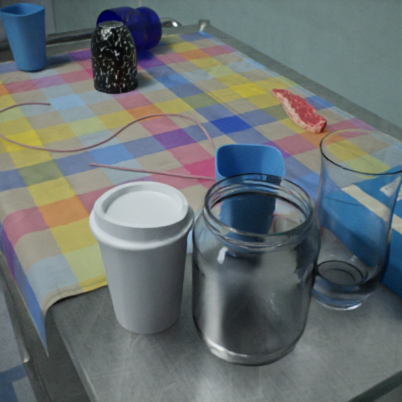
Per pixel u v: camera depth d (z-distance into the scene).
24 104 0.813
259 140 0.736
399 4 0.841
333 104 0.839
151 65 0.958
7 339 1.629
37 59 0.911
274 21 1.127
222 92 0.866
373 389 0.415
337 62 0.997
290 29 1.089
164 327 0.456
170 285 0.427
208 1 1.334
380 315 0.477
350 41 0.954
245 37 1.237
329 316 0.475
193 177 0.653
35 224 0.571
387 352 0.443
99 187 0.635
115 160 0.686
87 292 0.494
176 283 0.433
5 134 0.738
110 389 0.410
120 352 0.439
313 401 0.404
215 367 0.428
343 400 0.406
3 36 3.912
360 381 0.420
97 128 0.756
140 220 0.410
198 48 1.035
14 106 0.806
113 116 0.789
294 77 0.926
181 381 0.417
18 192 0.620
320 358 0.437
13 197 0.610
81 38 1.109
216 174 0.482
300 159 0.696
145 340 0.449
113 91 0.850
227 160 0.527
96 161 0.683
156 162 0.684
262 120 0.786
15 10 0.908
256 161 0.530
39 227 0.567
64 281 0.502
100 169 0.668
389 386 0.426
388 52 0.886
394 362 0.435
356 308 0.483
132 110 0.806
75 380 0.859
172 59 0.983
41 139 0.726
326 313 0.478
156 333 0.456
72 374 0.868
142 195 0.437
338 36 0.976
